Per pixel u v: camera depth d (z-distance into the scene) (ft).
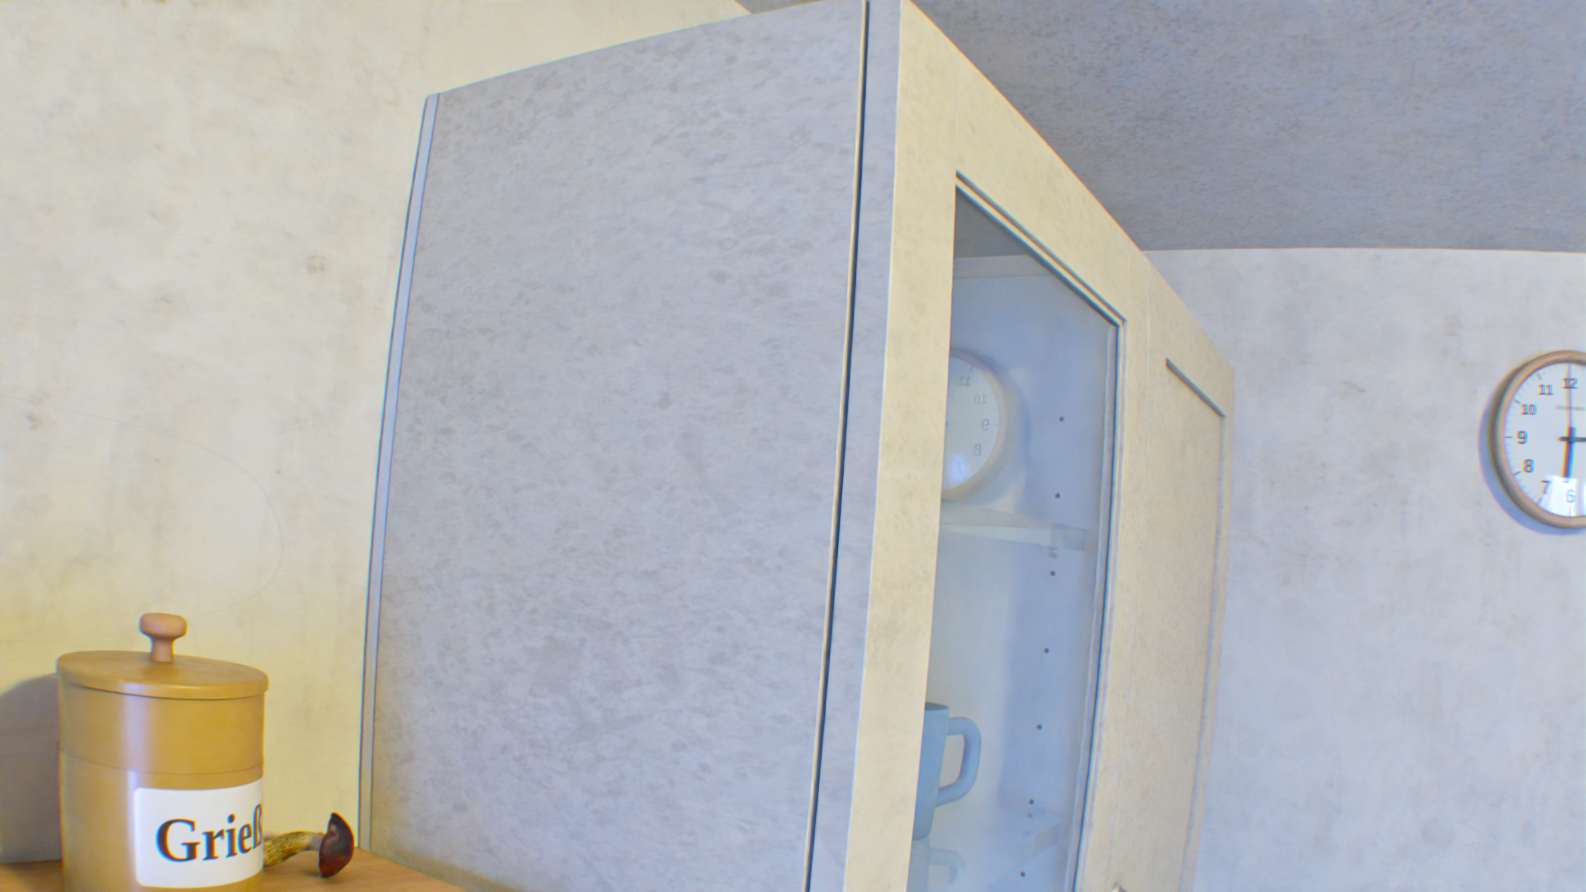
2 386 1.548
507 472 2.040
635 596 1.863
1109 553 2.821
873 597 1.655
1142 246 5.328
